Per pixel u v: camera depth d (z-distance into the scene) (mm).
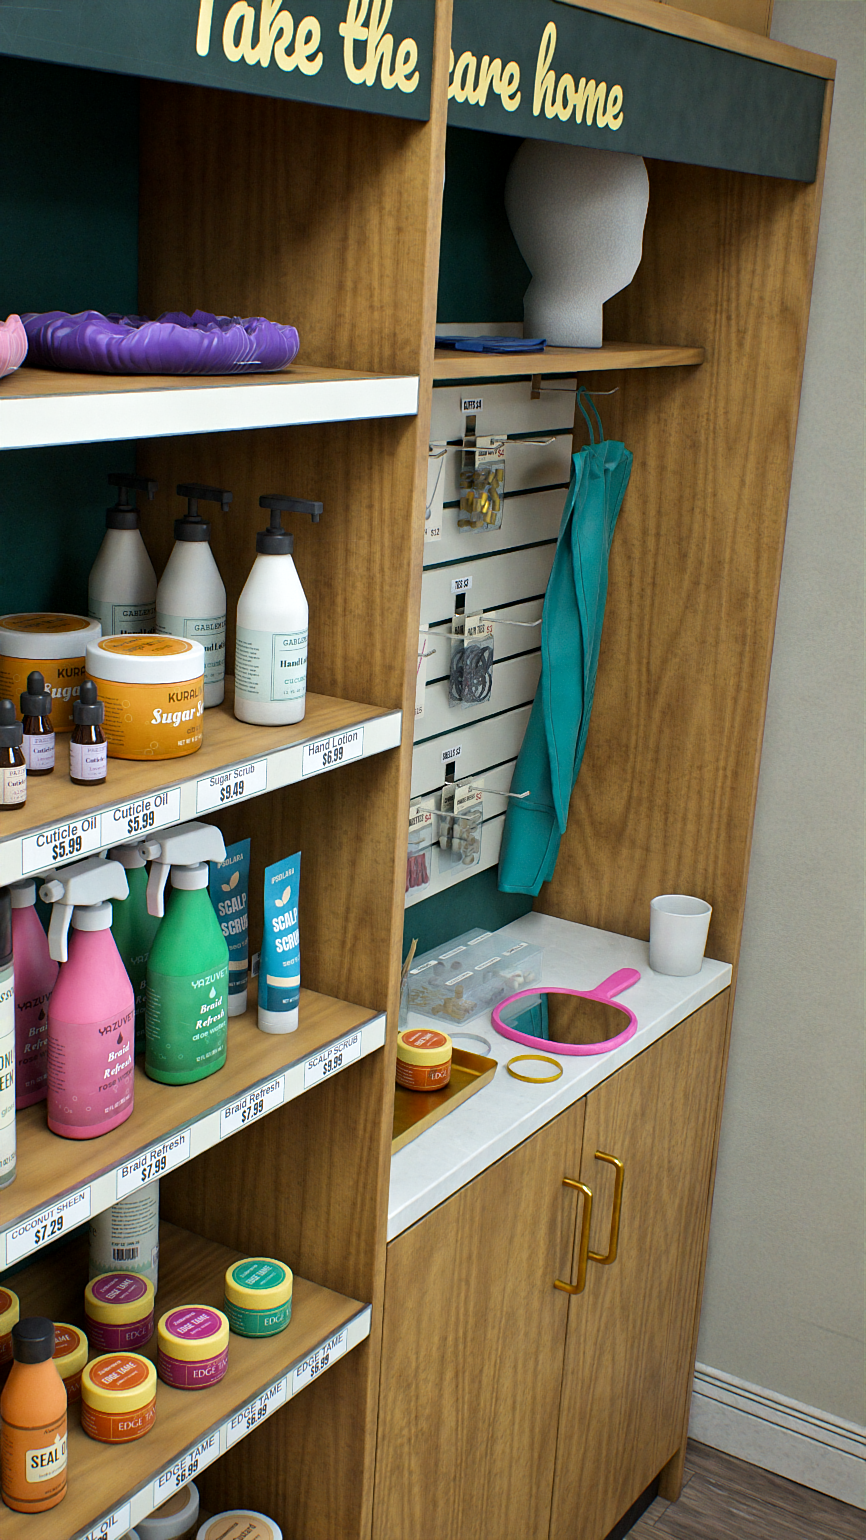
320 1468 1923
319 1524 1941
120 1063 1480
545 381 2408
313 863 1757
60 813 1321
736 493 2391
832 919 2630
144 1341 1744
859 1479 2782
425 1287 1928
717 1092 2585
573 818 2628
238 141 1630
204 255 1677
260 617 1557
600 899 2632
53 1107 1470
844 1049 2662
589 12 1710
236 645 1585
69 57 1169
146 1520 1899
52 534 1695
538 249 2170
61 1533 1492
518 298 2326
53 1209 1375
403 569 1630
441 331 2170
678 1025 2409
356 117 1560
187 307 1700
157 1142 1472
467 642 2299
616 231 2136
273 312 1648
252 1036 1680
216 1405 1666
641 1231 2437
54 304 1640
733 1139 2795
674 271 2373
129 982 1485
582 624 2385
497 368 1939
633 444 2455
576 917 2661
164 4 1232
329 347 1624
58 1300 1814
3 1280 1844
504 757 2514
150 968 1554
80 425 1236
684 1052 2443
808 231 2268
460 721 2391
